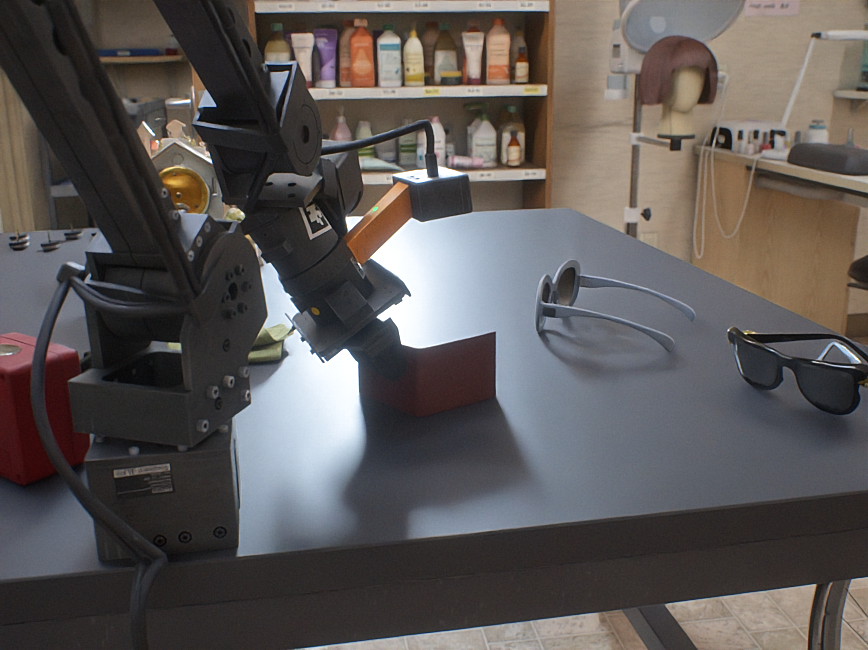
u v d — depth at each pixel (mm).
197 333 514
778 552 618
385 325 691
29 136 4241
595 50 3058
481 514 582
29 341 656
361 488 621
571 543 574
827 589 1221
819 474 630
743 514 592
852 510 607
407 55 2740
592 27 3035
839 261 3016
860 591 1839
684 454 666
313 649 1686
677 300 1009
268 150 612
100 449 528
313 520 578
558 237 1495
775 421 724
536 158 2934
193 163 1131
